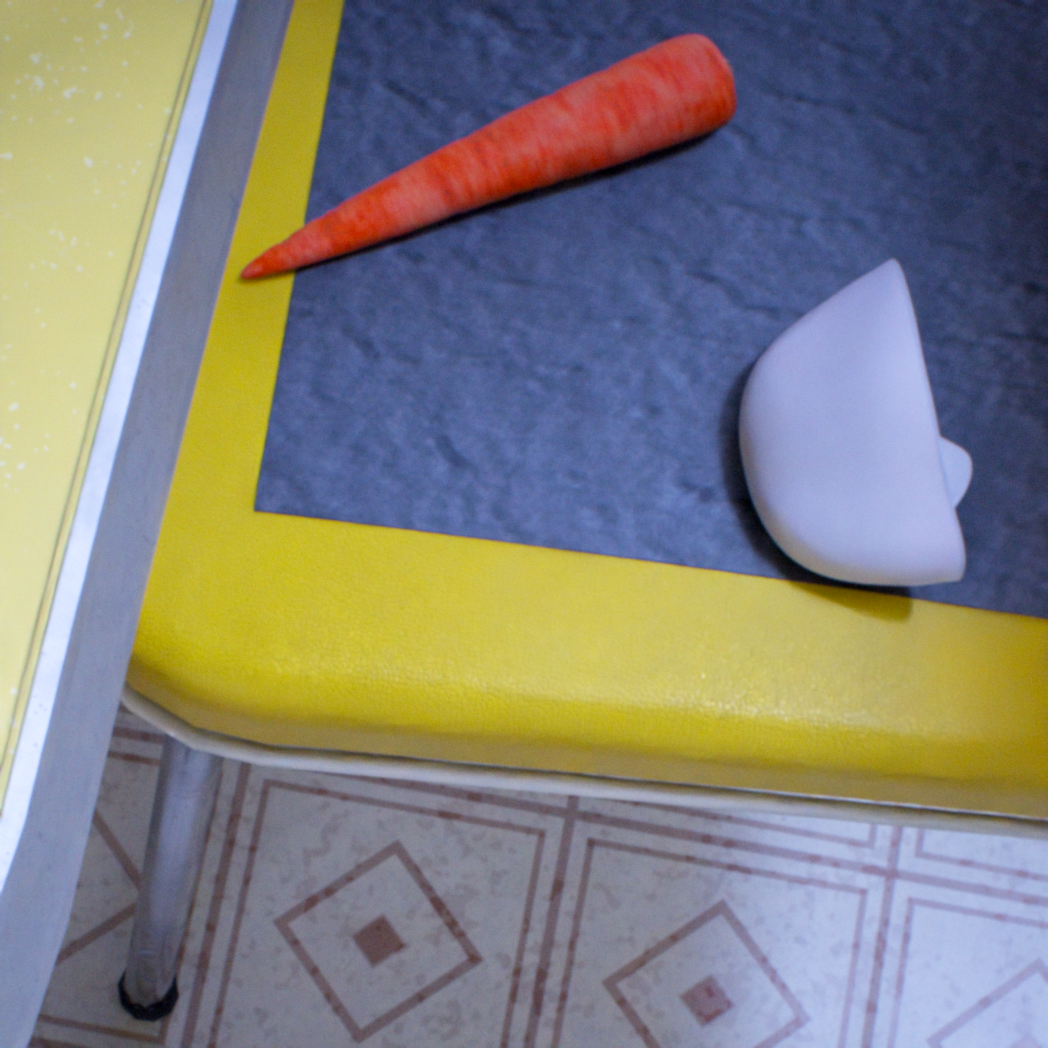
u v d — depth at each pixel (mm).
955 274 829
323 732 804
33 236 488
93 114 495
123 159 493
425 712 792
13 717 461
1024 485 808
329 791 1255
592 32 853
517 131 811
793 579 798
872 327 777
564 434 811
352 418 812
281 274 827
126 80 498
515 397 814
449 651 792
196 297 533
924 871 1247
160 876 1031
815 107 846
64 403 478
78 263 486
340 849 1247
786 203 835
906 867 1247
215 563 799
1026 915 1241
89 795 517
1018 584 799
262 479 806
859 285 789
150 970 1152
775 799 825
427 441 810
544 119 811
